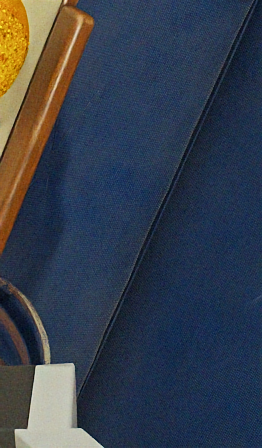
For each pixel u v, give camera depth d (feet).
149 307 3.636
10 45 1.626
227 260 3.409
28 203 3.148
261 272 3.308
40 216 3.209
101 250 3.458
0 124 1.838
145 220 3.523
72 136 3.136
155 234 3.653
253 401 3.262
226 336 3.379
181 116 3.382
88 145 3.199
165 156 3.427
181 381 3.506
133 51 3.107
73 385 0.388
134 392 3.665
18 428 0.359
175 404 3.512
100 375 3.794
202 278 3.480
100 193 3.337
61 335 3.534
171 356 3.552
